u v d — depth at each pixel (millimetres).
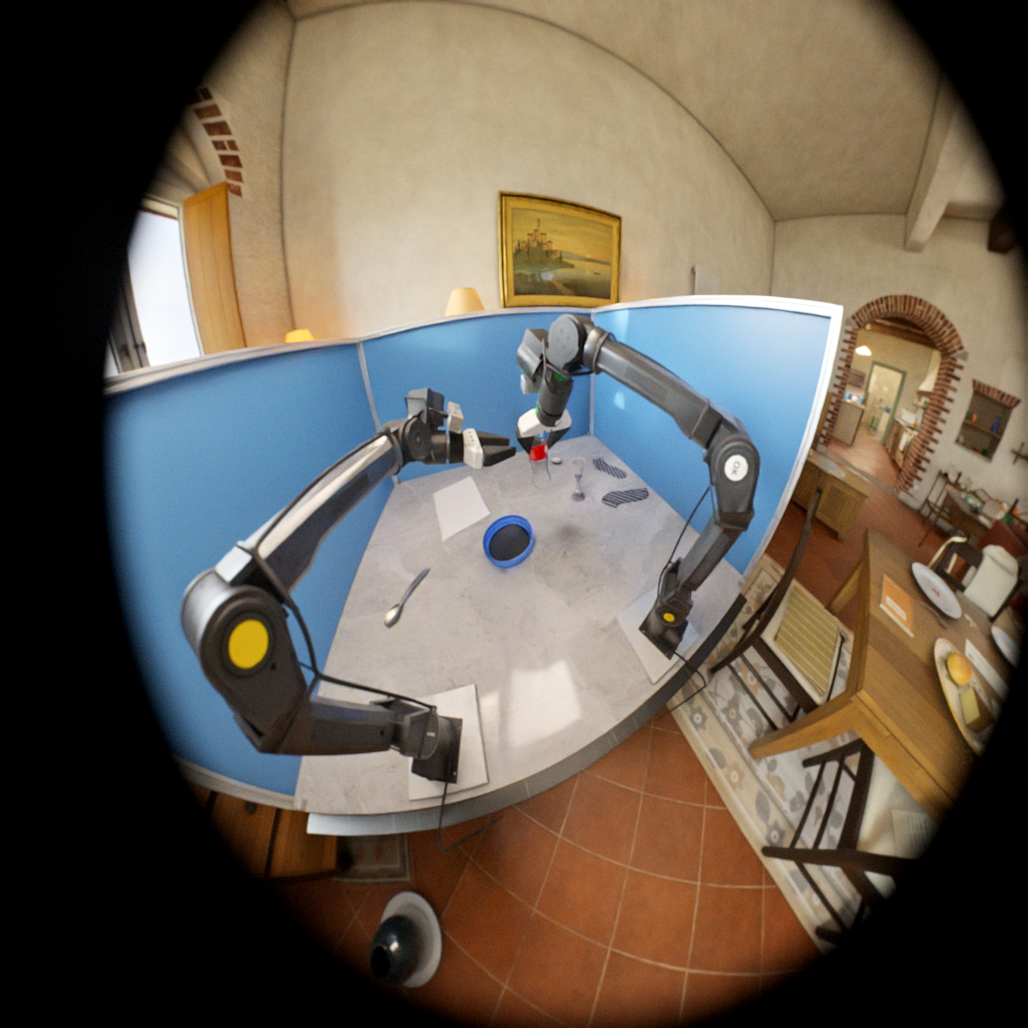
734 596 442
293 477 268
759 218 2249
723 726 547
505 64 644
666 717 654
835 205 1240
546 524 722
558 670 357
